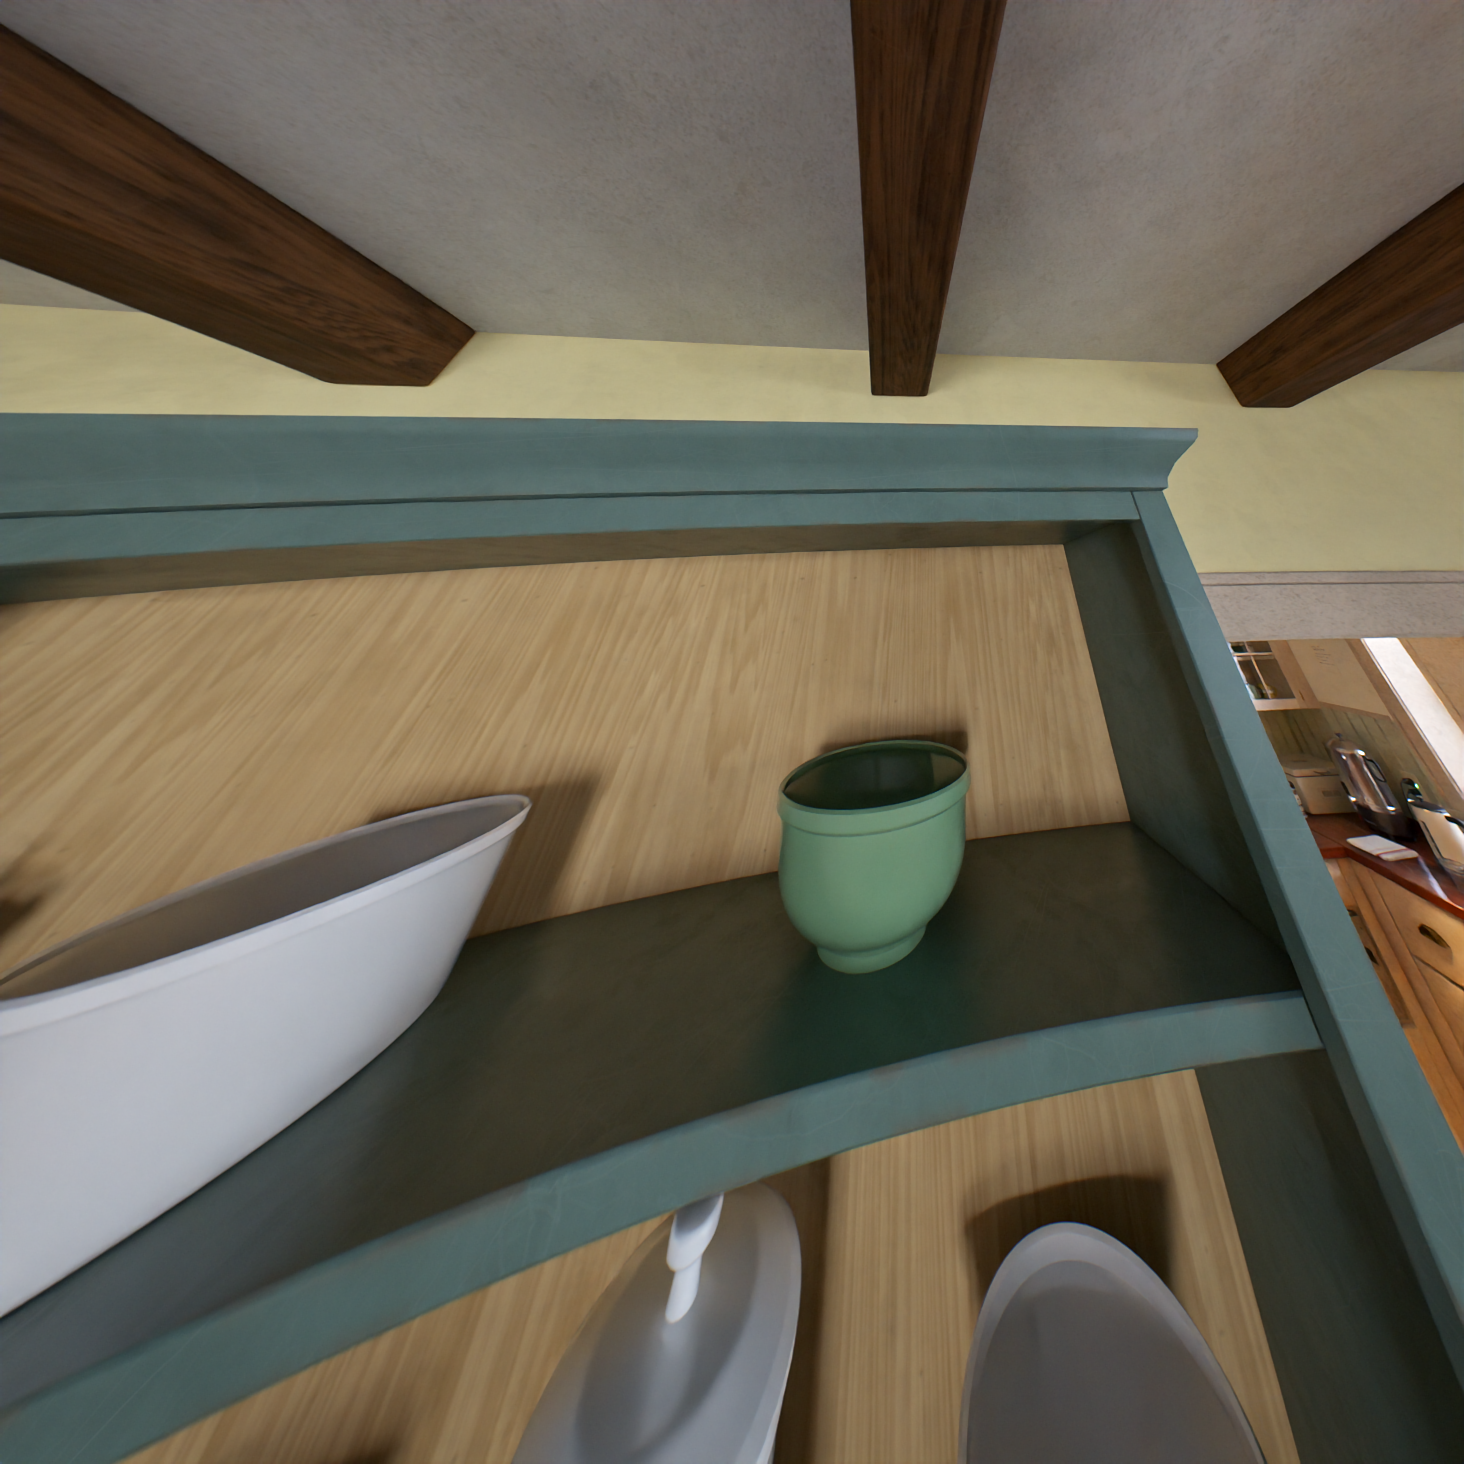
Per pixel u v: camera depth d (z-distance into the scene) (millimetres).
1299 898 255
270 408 589
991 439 373
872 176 370
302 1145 228
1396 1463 248
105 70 402
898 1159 319
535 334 710
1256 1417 301
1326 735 2673
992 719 459
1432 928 1843
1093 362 858
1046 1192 321
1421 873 1937
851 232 552
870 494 360
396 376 604
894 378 678
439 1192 199
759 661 462
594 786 396
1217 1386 261
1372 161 511
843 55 385
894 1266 302
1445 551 702
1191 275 658
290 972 241
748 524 331
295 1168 219
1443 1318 206
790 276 616
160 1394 177
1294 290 705
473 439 315
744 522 332
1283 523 691
